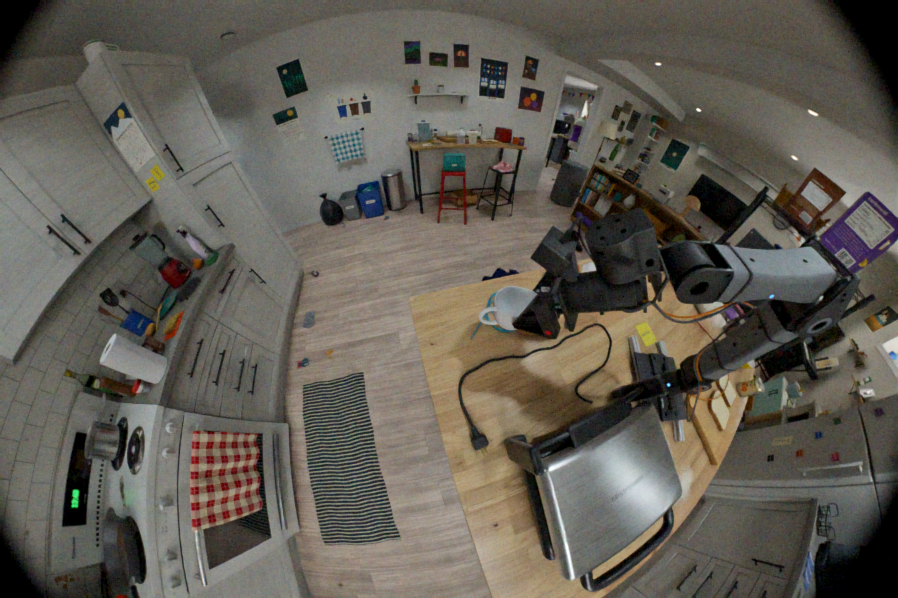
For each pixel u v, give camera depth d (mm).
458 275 1763
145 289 447
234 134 1148
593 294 202
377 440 978
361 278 1775
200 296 558
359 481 811
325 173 2027
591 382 352
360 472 846
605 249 145
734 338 118
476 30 966
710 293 98
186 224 569
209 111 449
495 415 334
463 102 1702
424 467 885
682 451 196
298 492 716
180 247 630
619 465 170
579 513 141
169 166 333
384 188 2271
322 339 1394
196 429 343
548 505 163
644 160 2328
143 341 280
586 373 367
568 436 227
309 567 403
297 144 1597
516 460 235
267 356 1005
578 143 2542
